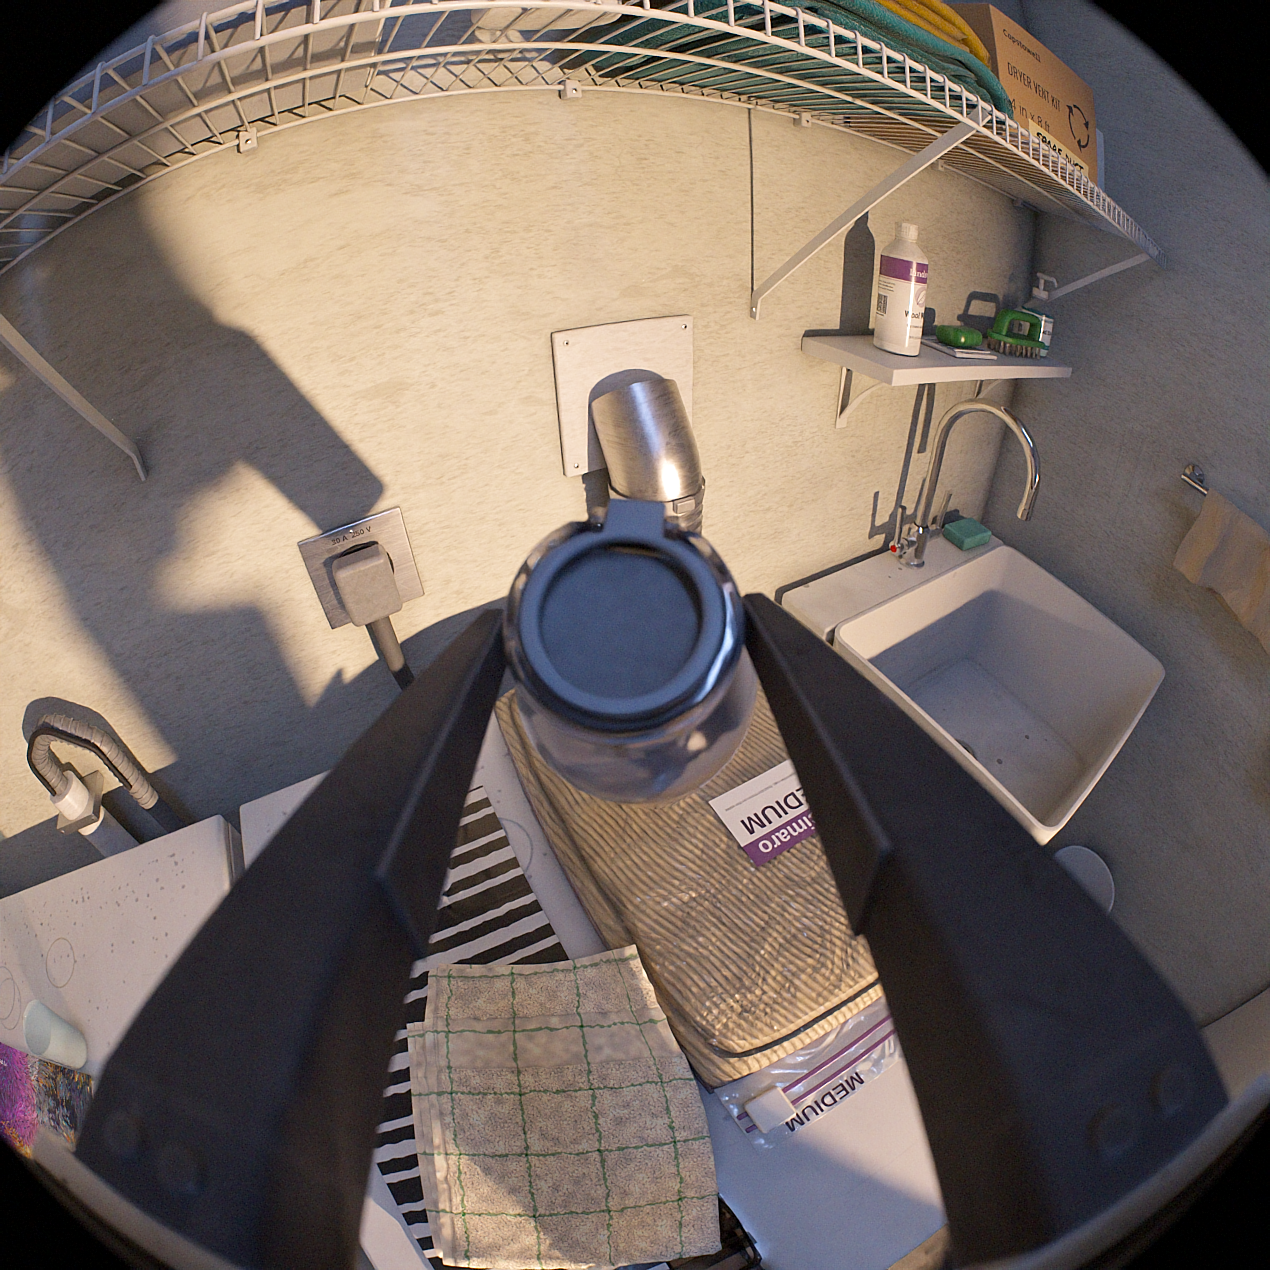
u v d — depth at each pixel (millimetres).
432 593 653
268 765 662
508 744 540
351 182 344
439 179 381
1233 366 479
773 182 516
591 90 372
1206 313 482
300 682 624
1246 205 242
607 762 132
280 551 525
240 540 493
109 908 399
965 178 601
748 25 207
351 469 519
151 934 390
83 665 443
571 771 140
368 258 401
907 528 1069
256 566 518
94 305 271
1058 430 933
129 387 341
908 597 947
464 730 84
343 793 62
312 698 645
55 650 411
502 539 659
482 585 682
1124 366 718
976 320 813
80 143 96
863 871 55
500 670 111
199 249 307
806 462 823
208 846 477
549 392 577
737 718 139
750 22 199
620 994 366
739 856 424
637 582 114
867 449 873
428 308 460
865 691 78
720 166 481
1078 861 1129
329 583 570
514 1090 320
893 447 903
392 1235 224
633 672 109
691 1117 300
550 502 661
